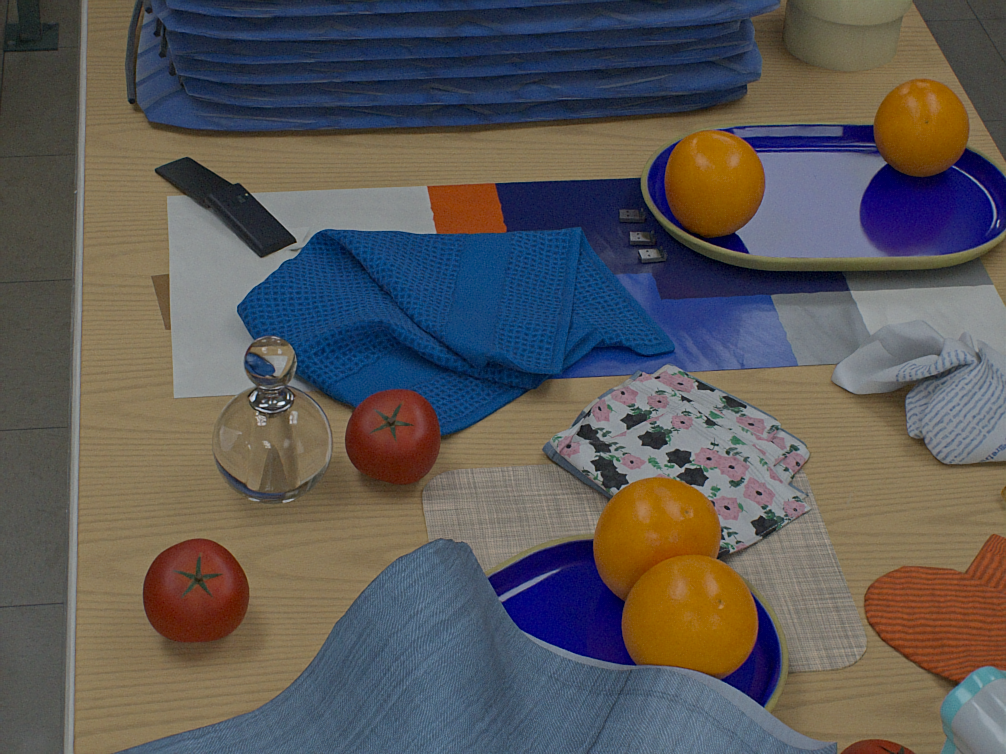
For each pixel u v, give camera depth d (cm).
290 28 179.9
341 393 156.6
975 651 139.0
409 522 148.0
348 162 182.6
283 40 182.7
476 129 187.4
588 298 168.2
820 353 164.5
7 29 341.1
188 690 135.1
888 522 150.0
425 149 184.6
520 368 157.3
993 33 353.8
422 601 127.9
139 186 178.5
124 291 167.2
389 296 165.2
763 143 185.5
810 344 165.3
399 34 180.3
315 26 180.2
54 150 315.6
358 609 129.3
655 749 128.3
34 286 289.6
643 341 163.6
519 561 142.2
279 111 185.6
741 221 171.4
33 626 240.6
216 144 183.9
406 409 148.5
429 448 148.2
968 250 172.0
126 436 153.8
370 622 128.5
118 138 184.1
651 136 187.7
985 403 154.2
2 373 275.0
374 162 182.7
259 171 181.0
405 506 149.3
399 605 128.0
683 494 137.9
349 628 129.6
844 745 133.8
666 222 173.4
